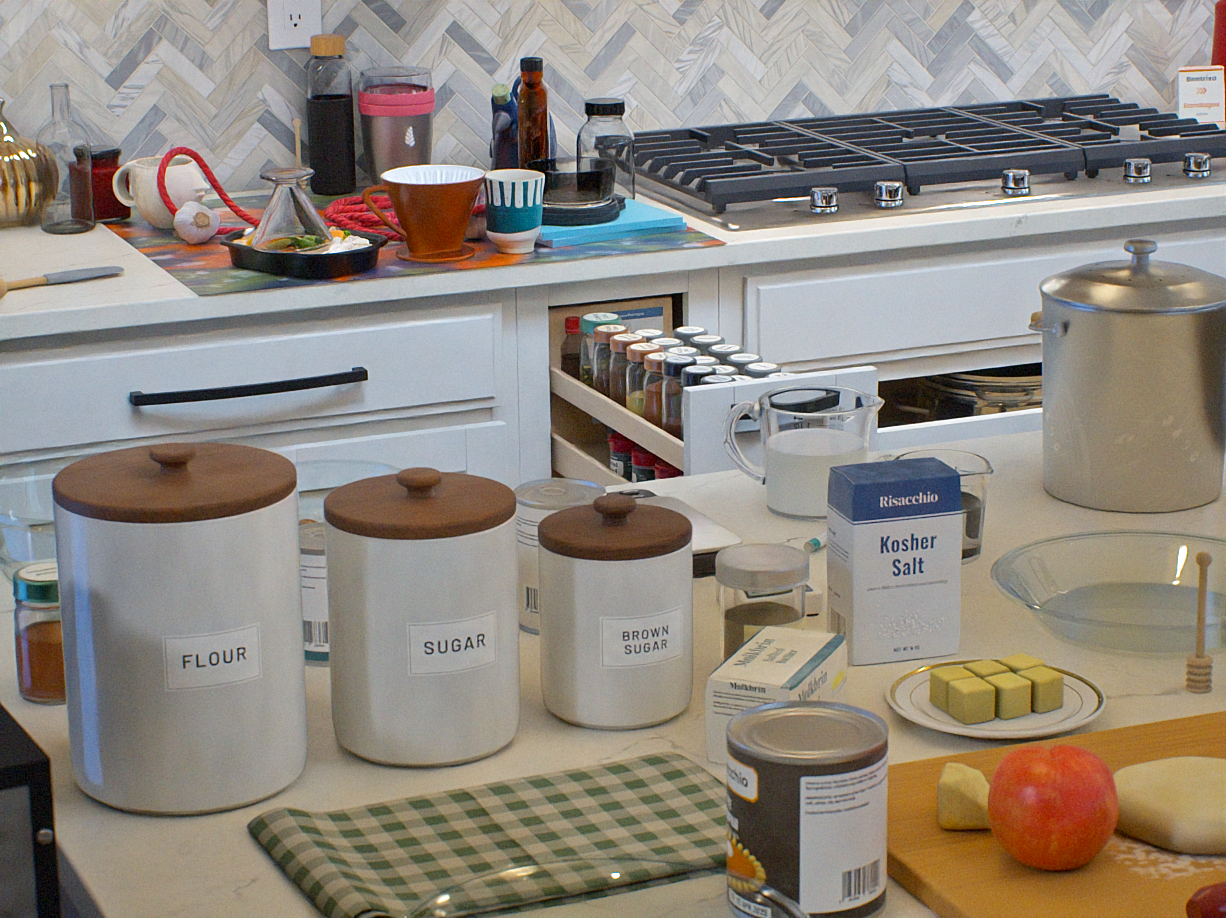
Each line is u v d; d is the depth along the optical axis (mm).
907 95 4745
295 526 2100
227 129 4327
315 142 4298
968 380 4230
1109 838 1927
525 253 3912
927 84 4754
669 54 4568
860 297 4084
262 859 2016
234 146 4338
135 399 3697
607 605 2204
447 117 4453
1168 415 2731
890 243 4059
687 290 4003
